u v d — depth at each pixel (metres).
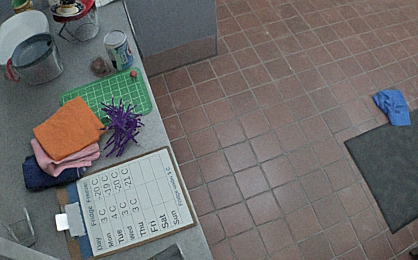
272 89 2.047
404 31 2.268
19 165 0.885
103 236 0.782
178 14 1.776
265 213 1.694
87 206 0.820
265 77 2.094
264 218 1.682
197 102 2.027
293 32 2.269
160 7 1.689
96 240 0.777
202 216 1.704
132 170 0.862
